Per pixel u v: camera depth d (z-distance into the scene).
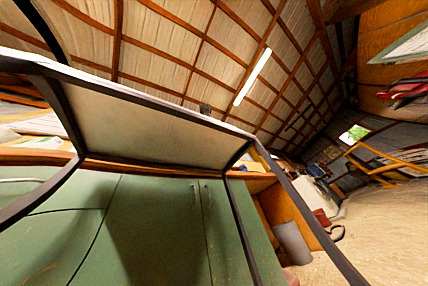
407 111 2.331
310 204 1.657
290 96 2.864
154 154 0.455
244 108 2.658
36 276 0.208
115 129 0.326
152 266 0.286
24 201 0.204
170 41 1.490
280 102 2.884
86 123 0.282
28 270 0.209
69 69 0.190
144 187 0.473
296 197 0.291
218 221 0.516
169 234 0.382
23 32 1.021
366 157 3.111
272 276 0.401
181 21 1.335
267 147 3.771
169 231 0.390
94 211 0.312
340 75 2.753
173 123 0.368
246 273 0.377
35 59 0.164
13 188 0.268
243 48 1.843
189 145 0.465
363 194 2.038
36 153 0.319
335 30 2.085
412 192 1.388
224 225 0.513
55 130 0.835
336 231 0.972
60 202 0.282
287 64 2.248
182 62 1.681
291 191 0.309
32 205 0.207
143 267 0.274
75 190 0.321
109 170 0.456
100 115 0.280
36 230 0.237
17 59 0.149
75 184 0.333
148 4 1.114
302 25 1.800
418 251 0.569
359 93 2.684
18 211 0.194
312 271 0.585
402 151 2.402
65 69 0.186
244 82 2.075
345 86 3.492
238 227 0.452
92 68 1.326
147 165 0.459
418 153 2.116
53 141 0.398
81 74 0.201
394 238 0.662
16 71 0.150
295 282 0.519
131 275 0.251
